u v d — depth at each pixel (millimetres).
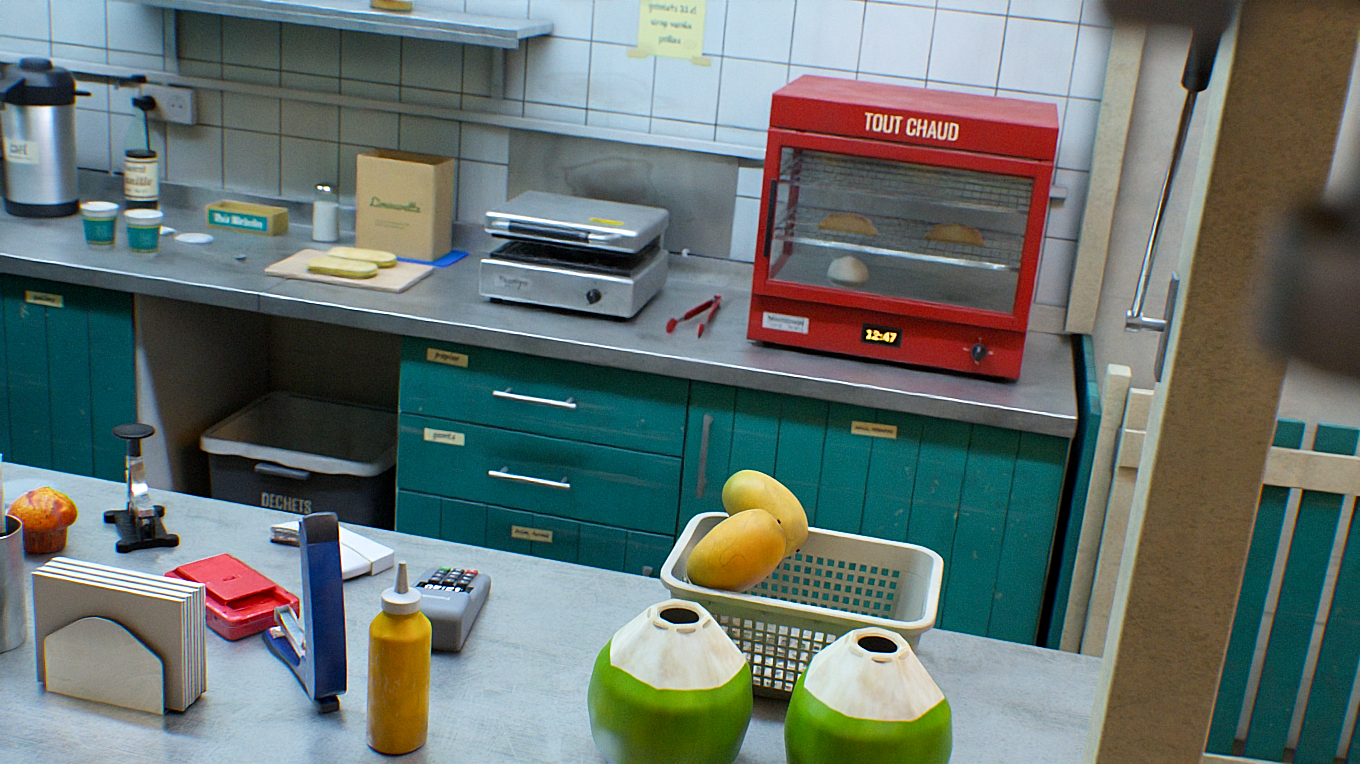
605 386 2939
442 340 2963
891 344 2917
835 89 2974
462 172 3484
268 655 1617
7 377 3222
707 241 3408
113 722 1467
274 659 1610
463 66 3412
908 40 3193
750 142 3325
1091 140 3173
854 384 2812
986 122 2764
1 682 1516
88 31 3579
